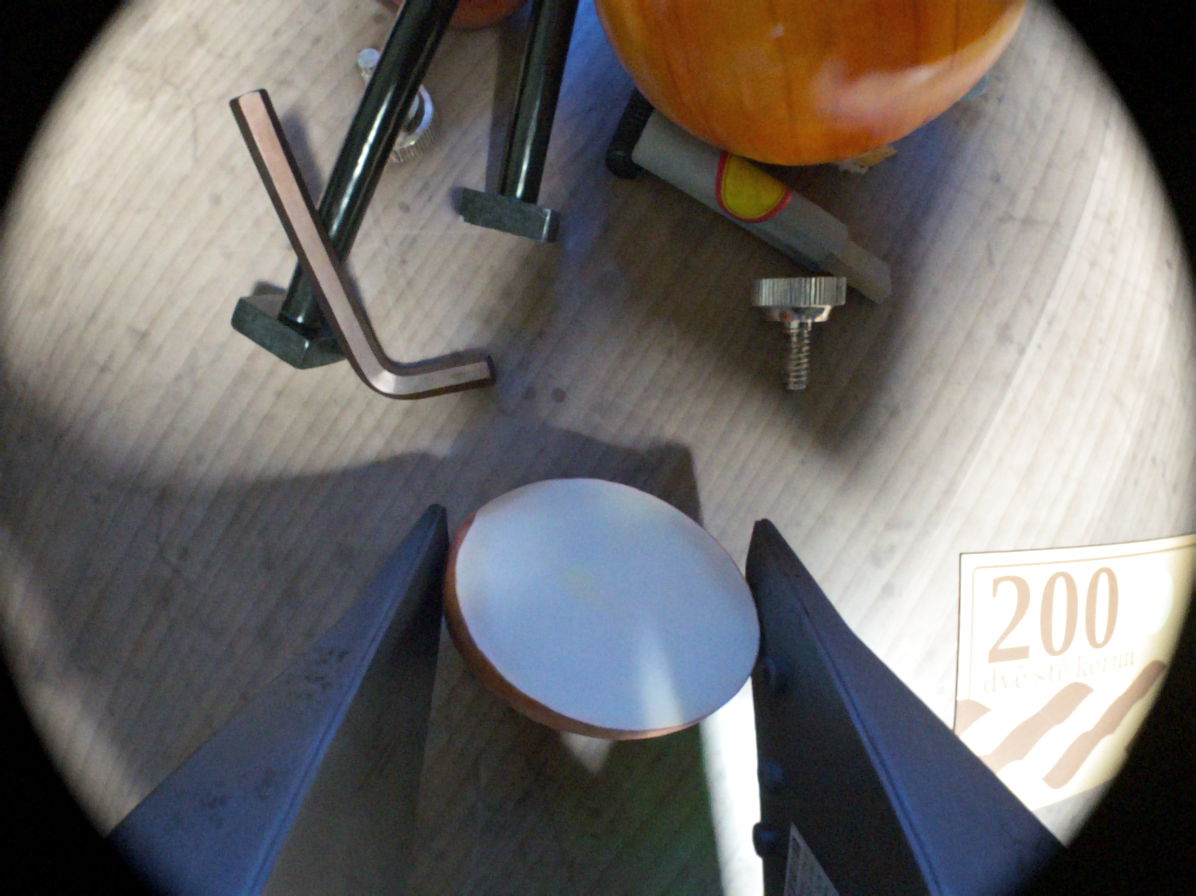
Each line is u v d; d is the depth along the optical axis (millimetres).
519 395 123
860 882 58
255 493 119
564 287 125
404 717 82
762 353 126
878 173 131
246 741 56
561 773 118
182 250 122
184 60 125
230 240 123
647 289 126
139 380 120
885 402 127
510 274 125
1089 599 125
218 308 121
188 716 115
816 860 68
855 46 65
